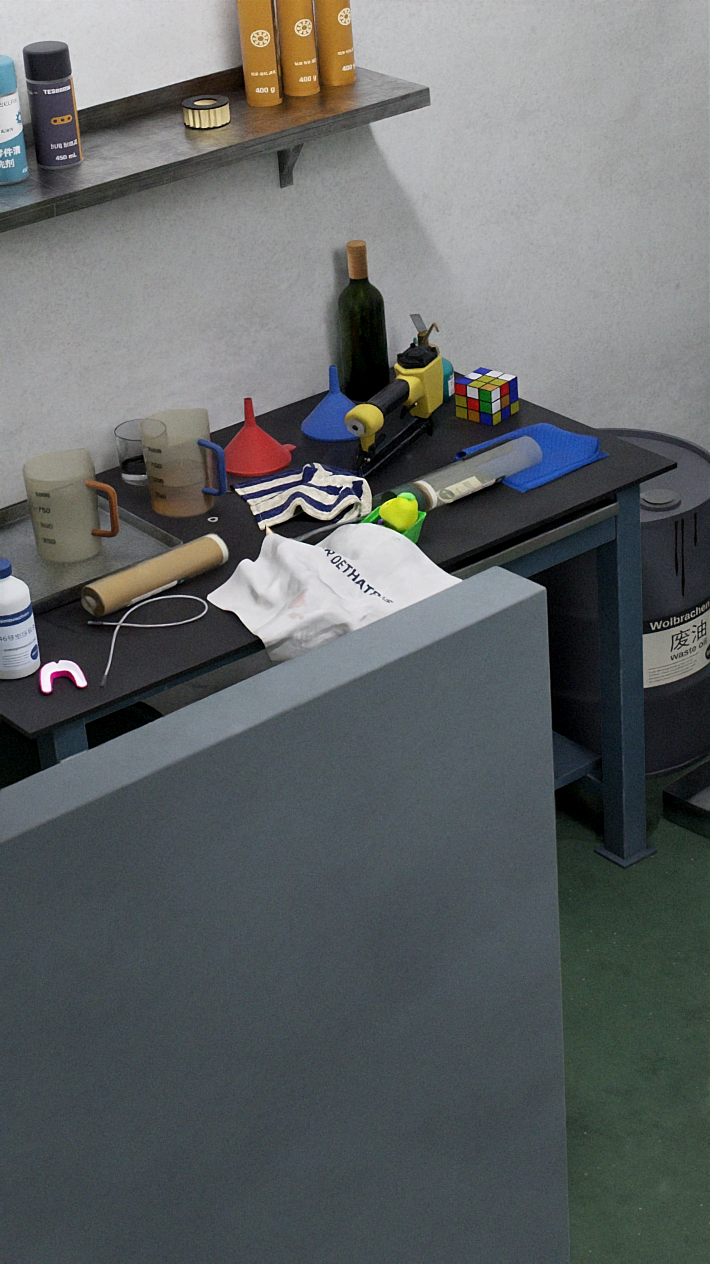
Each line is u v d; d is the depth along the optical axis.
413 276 4.340
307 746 1.333
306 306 4.214
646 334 4.744
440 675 1.384
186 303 4.059
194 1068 1.351
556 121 4.437
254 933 1.350
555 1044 1.557
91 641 3.539
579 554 4.288
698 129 4.664
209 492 3.859
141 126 3.839
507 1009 1.514
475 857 1.450
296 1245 1.455
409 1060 1.469
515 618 1.410
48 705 3.383
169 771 1.274
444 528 3.792
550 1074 1.564
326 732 1.339
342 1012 1.416
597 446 3.976
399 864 1.409
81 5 3.771
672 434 4.876
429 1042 1.475
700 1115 3.618
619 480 3.902
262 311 4.159
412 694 1.374
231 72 3.969
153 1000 1.315
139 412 4.067
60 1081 1.289
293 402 4.260
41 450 3.970
